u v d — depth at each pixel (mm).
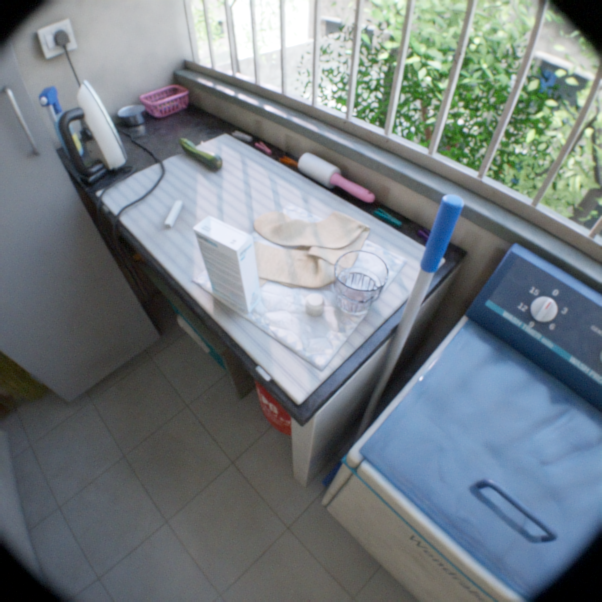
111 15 874
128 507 1104
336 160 825
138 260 1246
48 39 771
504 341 606
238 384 1249
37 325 987
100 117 787
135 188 816
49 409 1316
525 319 565
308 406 492
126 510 1097
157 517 1088
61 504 1092
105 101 1021
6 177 709
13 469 1140
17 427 1260
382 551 769
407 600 934
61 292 991
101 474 1169
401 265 649
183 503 1120
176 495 1136
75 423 1285
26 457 1187
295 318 572
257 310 583
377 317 575
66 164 927
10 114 641
